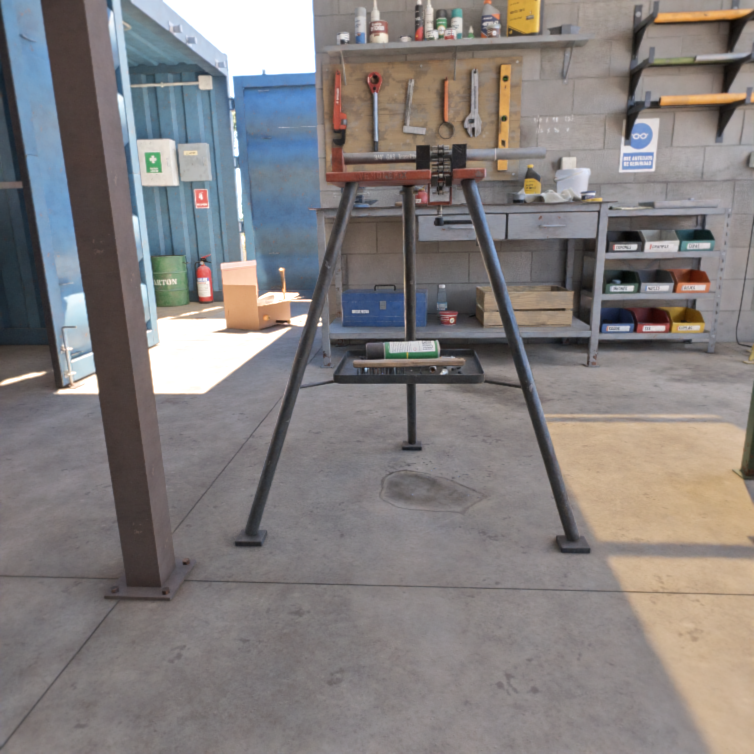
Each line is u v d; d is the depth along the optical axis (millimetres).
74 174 1082
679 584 1285
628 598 1241
